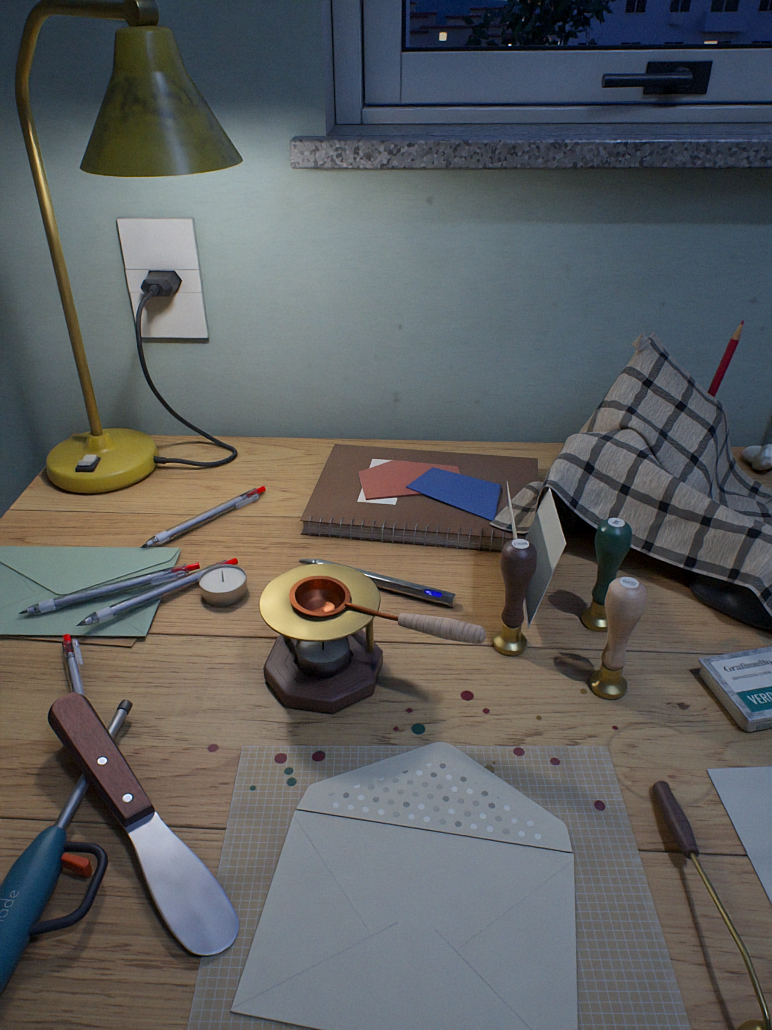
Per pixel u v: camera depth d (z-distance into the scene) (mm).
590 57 755
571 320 803
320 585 547
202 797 480
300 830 457
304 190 752
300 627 509
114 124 521
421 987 383
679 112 761
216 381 866
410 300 803
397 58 766
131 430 850
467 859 440
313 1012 374
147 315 820
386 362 841
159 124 518
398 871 435
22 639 602
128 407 890
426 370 843
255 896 425
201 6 676
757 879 431
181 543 707
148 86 515
